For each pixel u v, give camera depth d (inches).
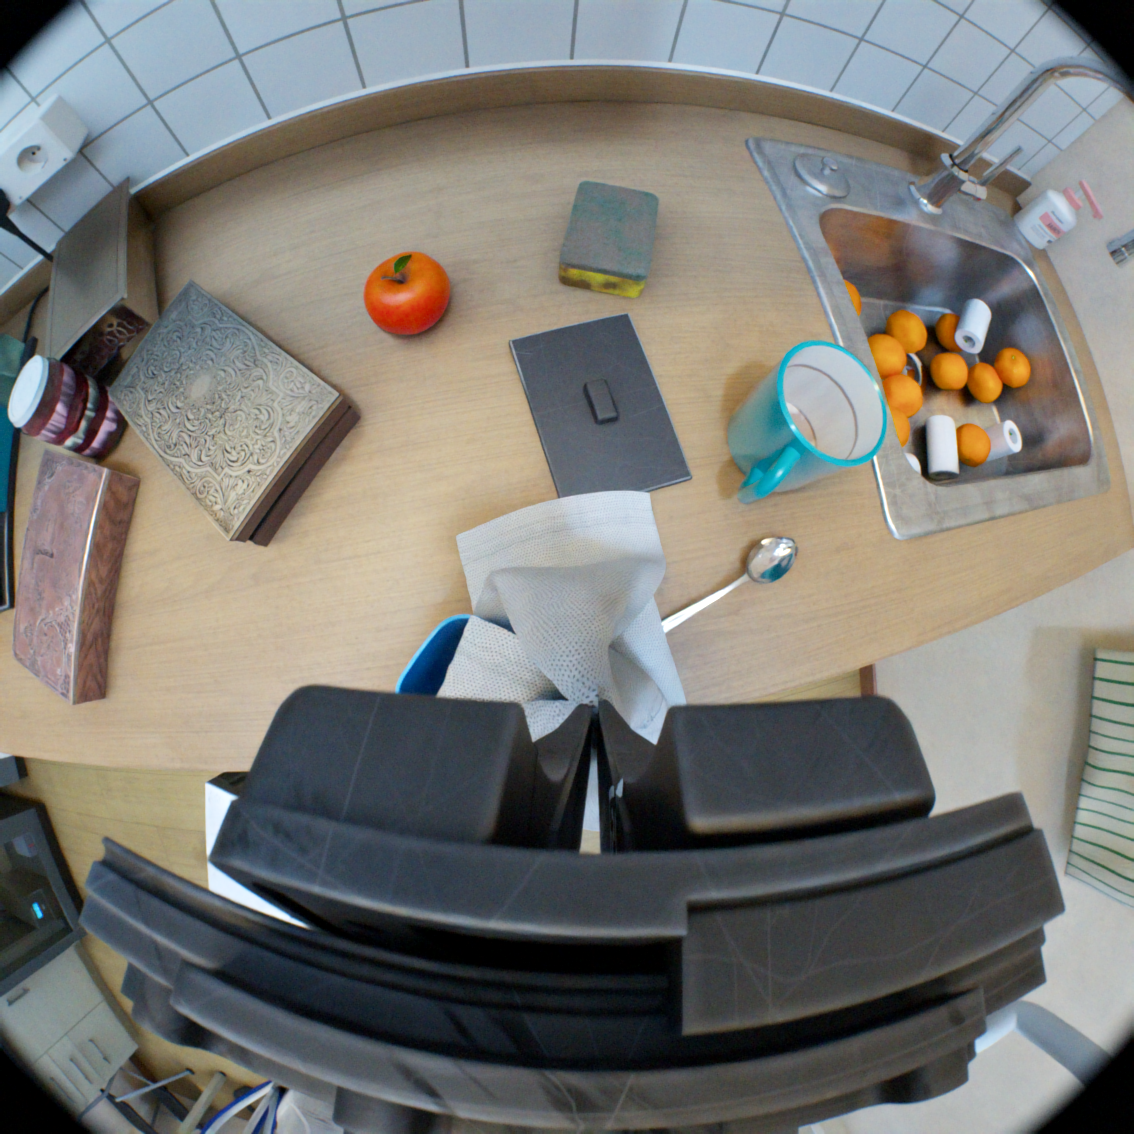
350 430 13.27
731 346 14.04
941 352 21.96
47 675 10.32
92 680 11.49
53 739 11.83
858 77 11.78
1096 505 14.84
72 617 10.57
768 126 15.11
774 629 13.50
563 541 13.11
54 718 11.92
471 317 13.71
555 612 7.40
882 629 13.68
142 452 12.90
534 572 9.55
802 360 11.19
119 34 3.99
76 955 35.82
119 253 10.03
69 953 34.48
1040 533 14.39
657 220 14.29
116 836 43.11
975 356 22.16
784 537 13.31
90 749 11.99
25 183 6.17
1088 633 19.44
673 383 13.85
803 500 13.80
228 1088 38.70
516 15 9.93
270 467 11.17
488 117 14.41
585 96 14.36
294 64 9.56
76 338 9.77
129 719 12.24
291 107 11.60
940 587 13.90
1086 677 19.44
